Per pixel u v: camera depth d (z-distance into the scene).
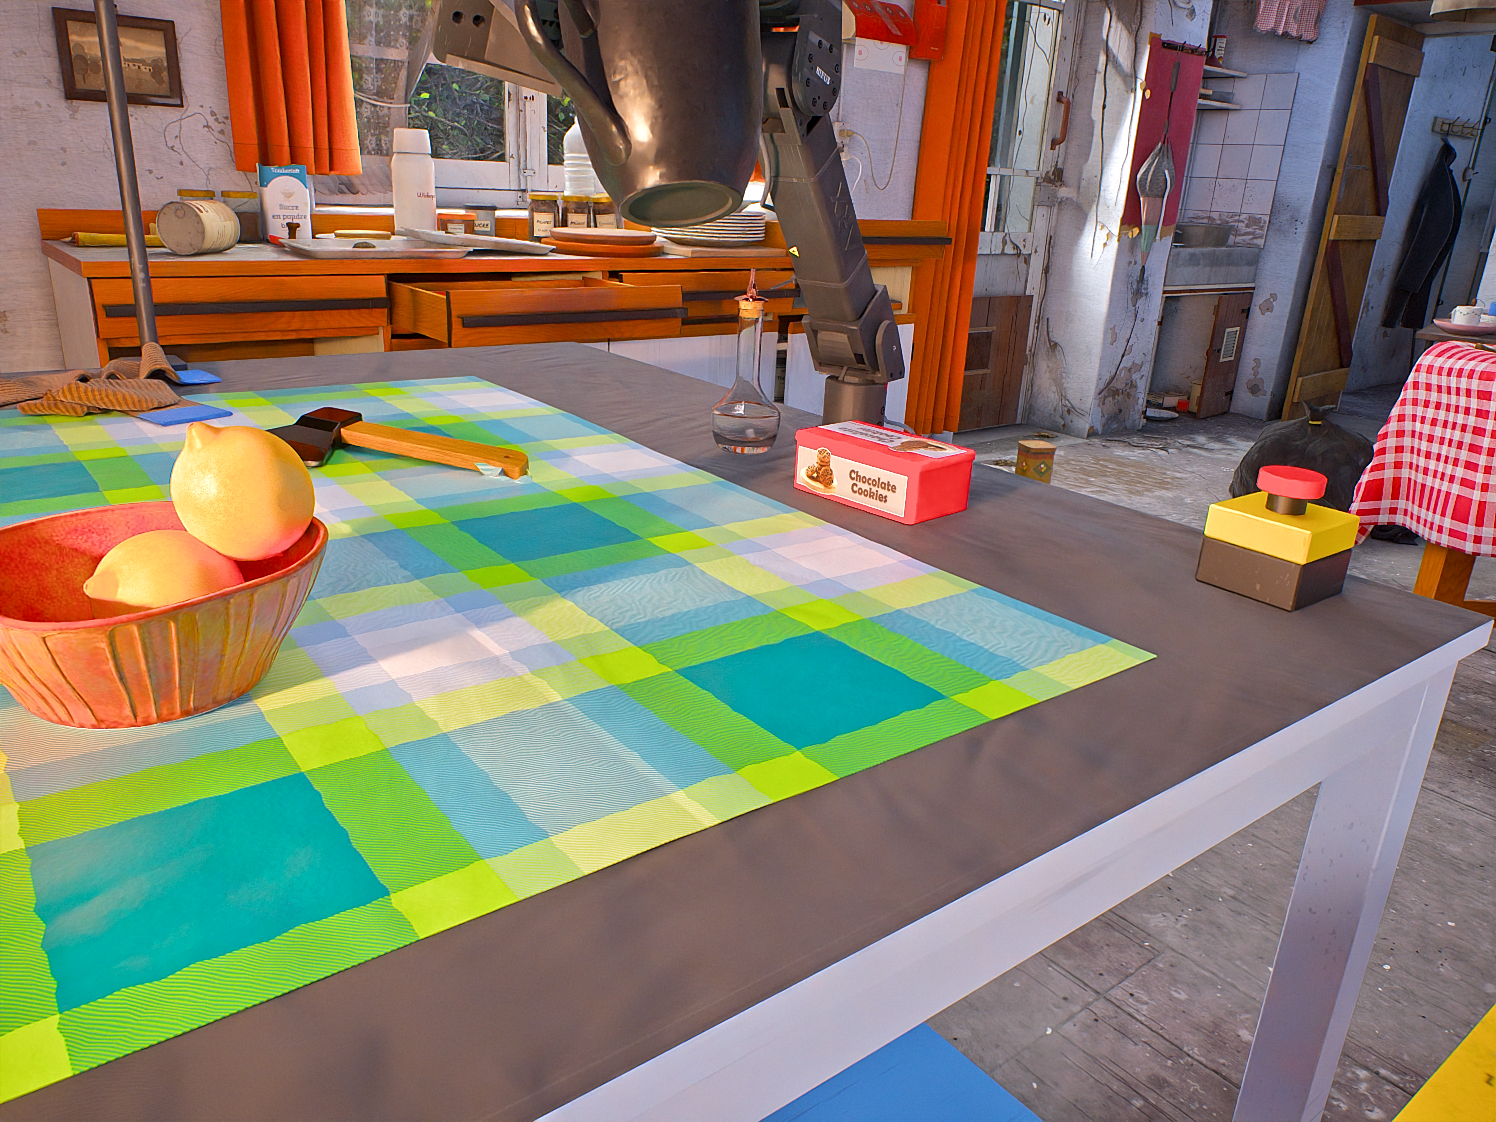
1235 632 0.646
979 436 4.828
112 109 1.116
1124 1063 1.395
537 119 3.130
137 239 1.162
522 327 2.101
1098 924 1.655
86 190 2.289
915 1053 1.079
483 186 3.103
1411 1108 0.452
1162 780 0.478
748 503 0.844
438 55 0.522
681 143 0.442
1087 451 4.656
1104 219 4.638
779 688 0.543
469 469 0.895
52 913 0.358
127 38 2.244
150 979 0.332
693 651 0.579
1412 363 6.644
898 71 3.450
